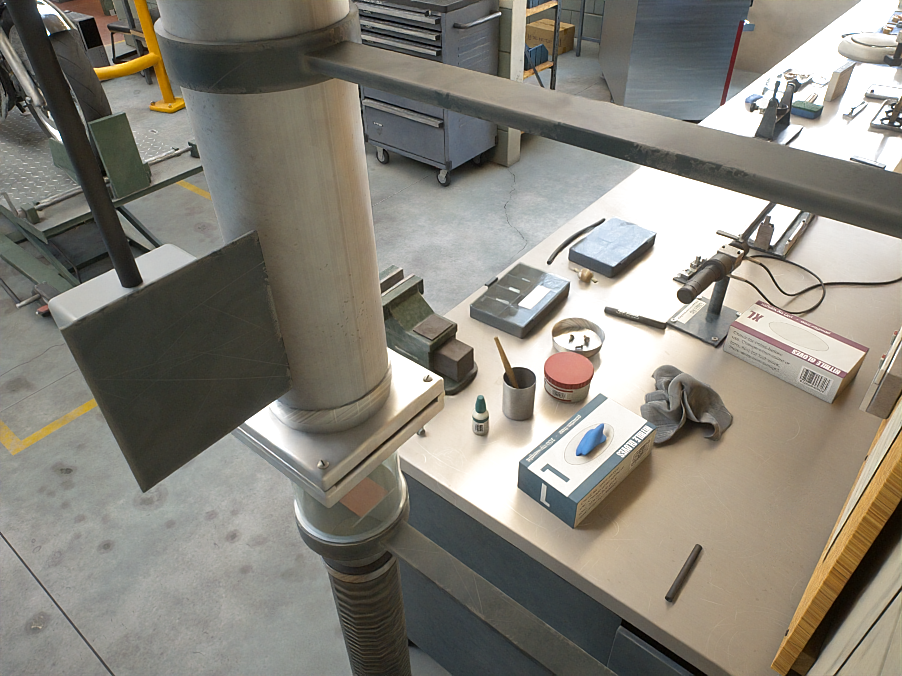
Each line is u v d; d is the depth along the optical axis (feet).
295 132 1.190
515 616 1.803
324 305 1.433
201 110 1.184
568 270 5.387
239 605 6.392
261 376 1.478
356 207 1.369
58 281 10.534
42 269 10.816
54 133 9.150
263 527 7.063
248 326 1.390
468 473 3.826
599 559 3.380
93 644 6.136
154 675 5.905
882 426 3.473
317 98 1.180
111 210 1.136
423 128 12.298
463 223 11.850
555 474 3.524
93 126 7.963
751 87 8.432
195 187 13.223
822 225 5.815
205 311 1.289
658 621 3.123
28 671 5.962
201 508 7.273
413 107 12.192
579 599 3.584
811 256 5.447
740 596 3.208
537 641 1.749
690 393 4.037
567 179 13.052
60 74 0.995
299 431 1.679
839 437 3.957
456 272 10.664
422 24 11.100
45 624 6.298
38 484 7.589
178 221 12.186
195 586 6.558
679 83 13.989
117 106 16.809
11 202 7.881
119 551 6.886
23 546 6.963
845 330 4.714
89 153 1.072
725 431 4.018
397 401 1.752
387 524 2.001
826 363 4.128
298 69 1.114
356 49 1.117
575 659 1.710
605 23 16.602
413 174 13.404
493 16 11.289
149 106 16.483
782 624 3.096
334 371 1.552
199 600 6.443
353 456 1.622
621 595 3.228
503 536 3.623
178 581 6.605
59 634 6.219
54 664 6.004
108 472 7.696
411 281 4.424
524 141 14.492
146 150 9.708
